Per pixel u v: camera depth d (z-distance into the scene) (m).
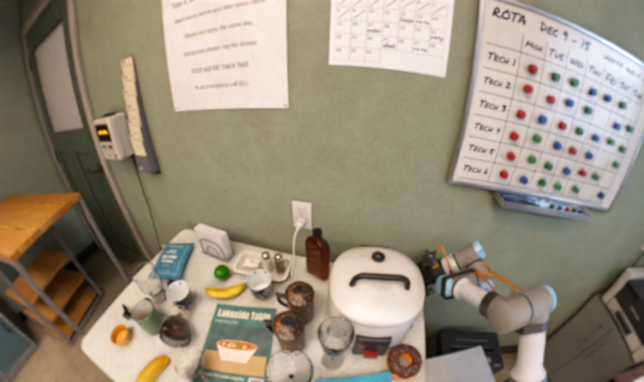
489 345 0.794
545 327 0.320
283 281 0.790
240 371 0.503
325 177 0.719
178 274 0.746
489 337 0.828
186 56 0.599
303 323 0.531
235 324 0.627
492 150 0.532
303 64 0.557
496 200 0.611
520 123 0.473
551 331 0.872
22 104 0.834
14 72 0.691
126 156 0.829
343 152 0.662
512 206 0.532
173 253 0.809
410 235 0.755
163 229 1.133
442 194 0.651
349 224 0.791
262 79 0.598
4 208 0.646
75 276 1.141
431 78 0.500
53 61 0.740
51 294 0.949
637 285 0.428
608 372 0.403
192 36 0.561
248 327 0.623
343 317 0.504
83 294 1.208
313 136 0.658
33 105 0.931
